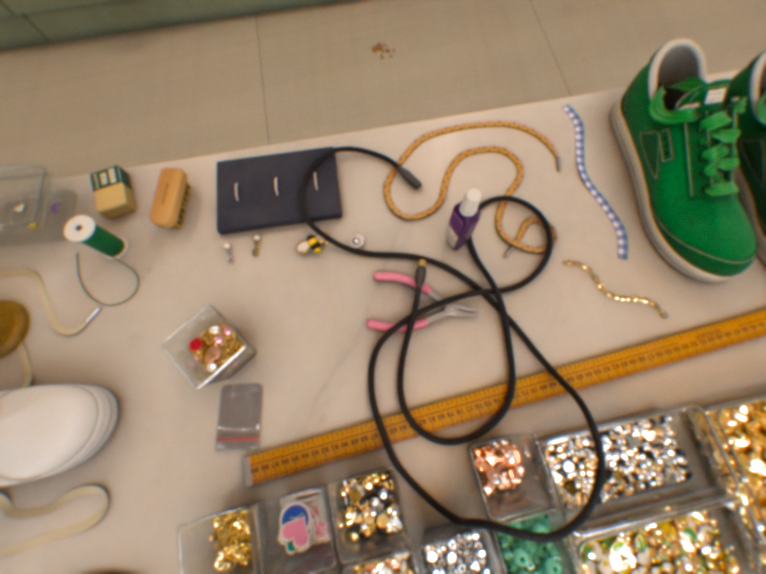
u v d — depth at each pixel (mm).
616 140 472
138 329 404
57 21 1487
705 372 382
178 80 1490
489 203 440
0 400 335
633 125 438
